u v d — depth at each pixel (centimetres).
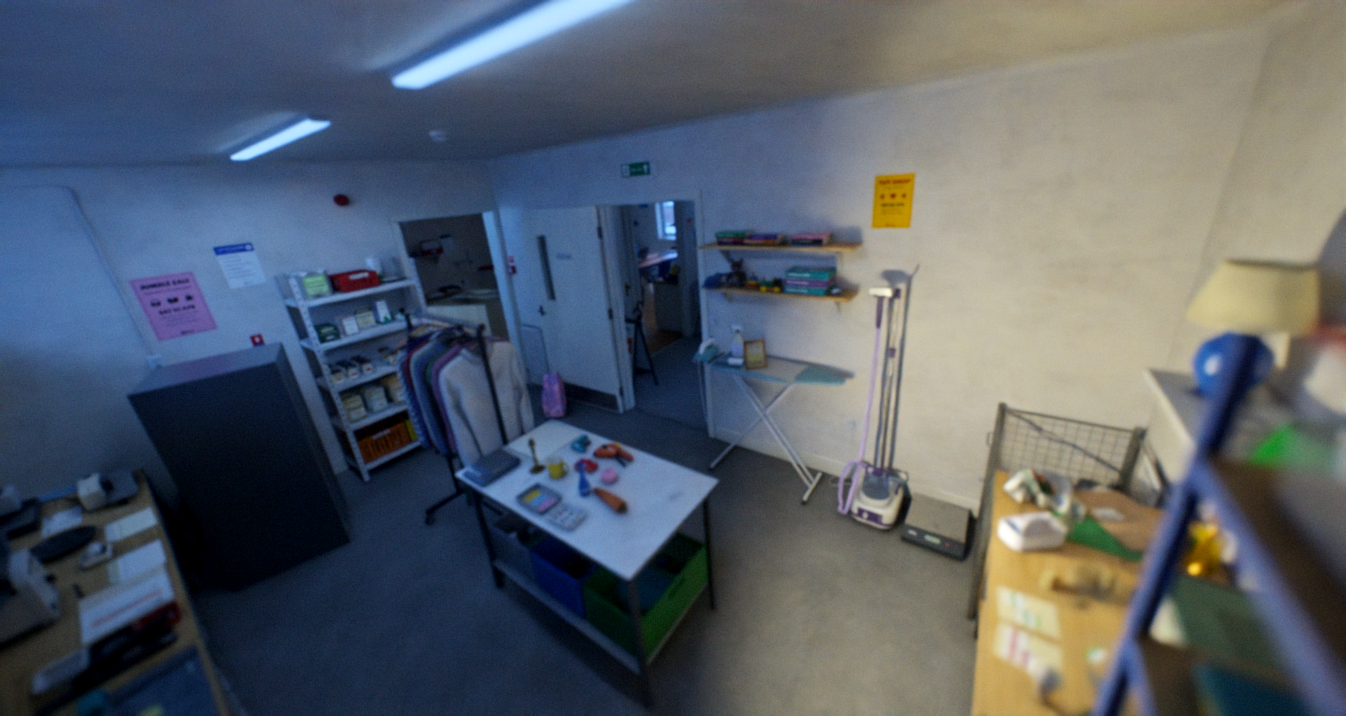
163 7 85.5
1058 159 207.0
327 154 315.1
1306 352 118.9
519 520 263.6
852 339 292.0
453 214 439.3
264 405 262.5
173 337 300.0
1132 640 74.8
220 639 243.0
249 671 224.4
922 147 236.5
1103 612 125.9
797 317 310.2
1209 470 60.4
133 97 141.3
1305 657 39.5
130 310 282.4
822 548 267.7
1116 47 184.0
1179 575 116.8
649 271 945.9
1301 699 60.5
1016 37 162.1
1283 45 154.3
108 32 94.1
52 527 209.0
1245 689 61.9
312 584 274.0
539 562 222.9
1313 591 43.4
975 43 165.5
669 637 223.0
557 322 455.9
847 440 317.5
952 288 249.0
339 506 313.7
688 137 315.8
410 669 218.5
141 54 107.4
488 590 259.0
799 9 115.6
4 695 133.7
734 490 324.2
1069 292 219.8
